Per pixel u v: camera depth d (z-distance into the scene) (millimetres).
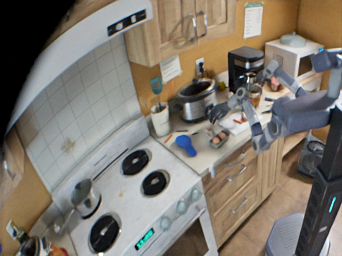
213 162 1212
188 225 1180
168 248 1114
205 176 1279
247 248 2021
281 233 1828
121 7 451
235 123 1382
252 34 1561
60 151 799
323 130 2601
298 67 1736
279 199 2313
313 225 1306
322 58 747
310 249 1534
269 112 1490
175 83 1301
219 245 1852
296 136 2575
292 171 2521
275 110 897
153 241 1069
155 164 1176
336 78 825
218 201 1521
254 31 1554
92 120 911
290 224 1877
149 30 689
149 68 1064
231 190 1590
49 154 733
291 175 2489
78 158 939
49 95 564
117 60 840
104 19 422
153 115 1163
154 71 1108
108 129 1044
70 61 397
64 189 886
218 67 1526
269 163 1867
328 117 858
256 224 2146
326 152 993
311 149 2241
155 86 1156
